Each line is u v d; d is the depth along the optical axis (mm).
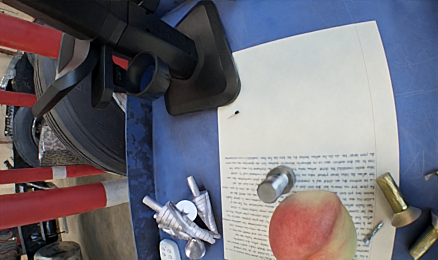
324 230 109
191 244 192
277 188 136
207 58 238
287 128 195
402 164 132
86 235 2740
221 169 238
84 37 132
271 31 206
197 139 261
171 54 205
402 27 128
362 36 151
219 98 228
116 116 552
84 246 2887
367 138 151
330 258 105
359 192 153
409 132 129
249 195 216
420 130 123
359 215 151
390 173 138
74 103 430
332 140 170
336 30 166
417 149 125
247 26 223
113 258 2118
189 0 284
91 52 134
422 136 122
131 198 264
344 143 163
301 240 113
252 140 216
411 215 107
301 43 187
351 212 155
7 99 434
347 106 162
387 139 141
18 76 1669
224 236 232
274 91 204
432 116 117
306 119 184
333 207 119
